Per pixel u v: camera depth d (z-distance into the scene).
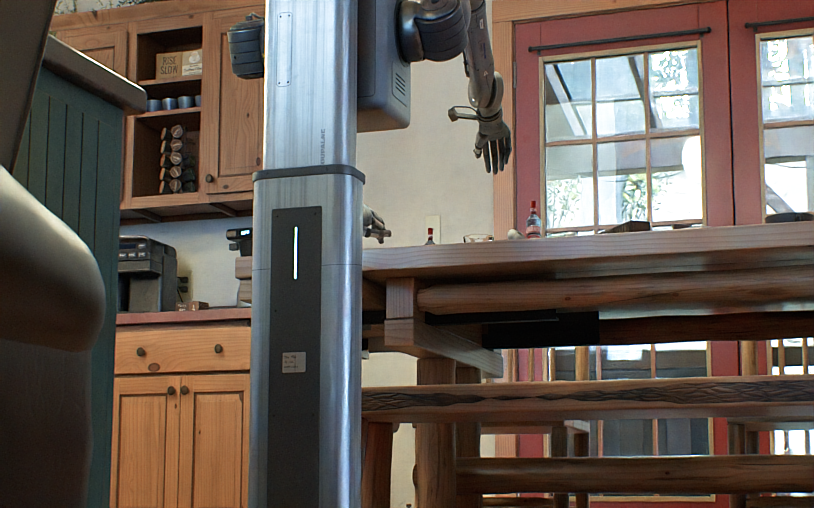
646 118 5.581
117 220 1.917
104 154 1.885
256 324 2.472
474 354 3.718
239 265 3.288
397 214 5.877
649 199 5.531
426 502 3.422
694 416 2.918
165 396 5.435
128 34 6.085
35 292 0.987
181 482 5.352
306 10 2.542
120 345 5.527
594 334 3.799
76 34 6.179
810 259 3.014
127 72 6.061
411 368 5.759
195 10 5.982
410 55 2.682
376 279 3.294
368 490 3.116
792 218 3.253
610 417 2.958
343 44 2.519
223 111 5.857
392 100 2.629
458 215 5.785
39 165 1.732
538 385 2.800
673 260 3.030
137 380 5.479
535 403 2.797
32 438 1.012
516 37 5.810
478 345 3.782
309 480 2.392
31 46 1.262
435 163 5.852
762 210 5.363
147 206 5.932
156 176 6.224
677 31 5.548
